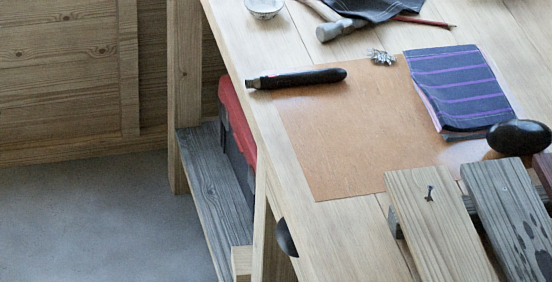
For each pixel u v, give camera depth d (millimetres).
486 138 2099
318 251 1934
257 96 2244
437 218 1909
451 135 2134
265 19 2429
